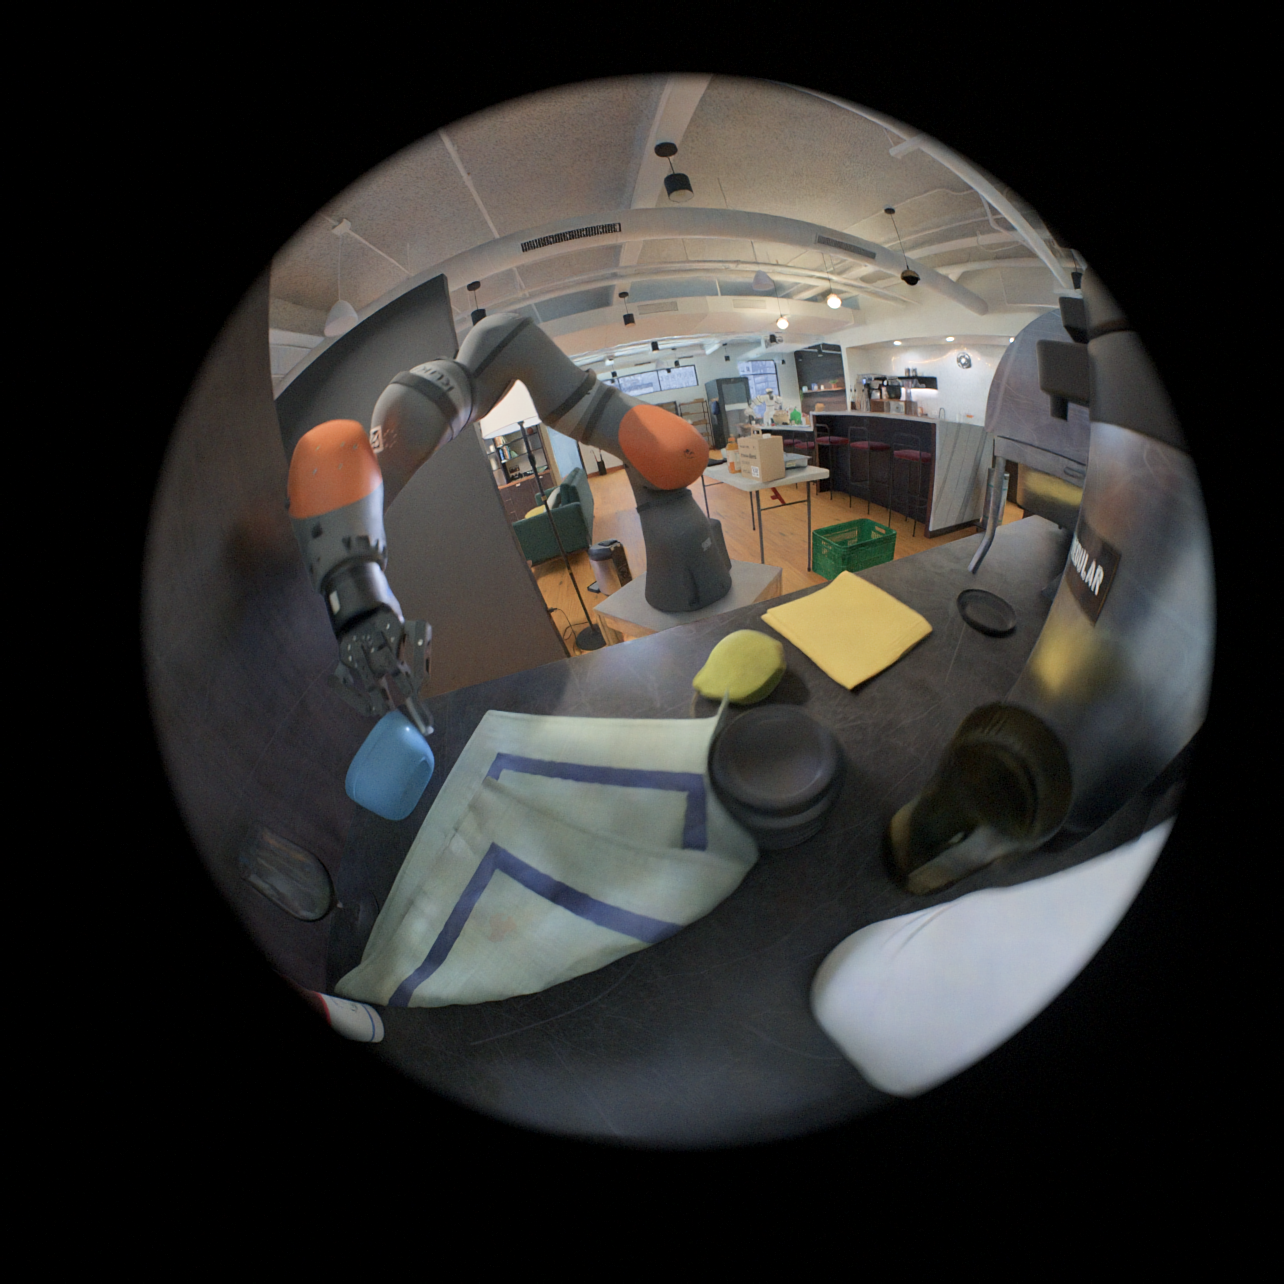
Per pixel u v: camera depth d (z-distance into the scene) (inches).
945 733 8.30
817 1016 2.75
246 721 4.27
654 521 28.53
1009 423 8.65
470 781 10.21
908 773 7.73
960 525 93.36
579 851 7.77
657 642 15.84
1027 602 11.73
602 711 12.66
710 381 321.78
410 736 8.01
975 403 122.48
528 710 13.31
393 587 52.37
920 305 101.98
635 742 11.06
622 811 8.85
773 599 17.06
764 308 141.59
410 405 10.44
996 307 57.07
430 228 27.18
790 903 5.74
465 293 76.44
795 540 107.17
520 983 3.94
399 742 7.51
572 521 112.26
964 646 11.03
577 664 15.51
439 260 45.39
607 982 4.41
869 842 6.47
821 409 167.85
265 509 6.34
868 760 8.57
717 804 6.89
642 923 5.58
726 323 165.28
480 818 8.78
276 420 5.74
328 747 8.88
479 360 14.69
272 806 4.07
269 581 6.89
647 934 5.28
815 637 13.20
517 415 44.85
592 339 153.64
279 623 7.42
